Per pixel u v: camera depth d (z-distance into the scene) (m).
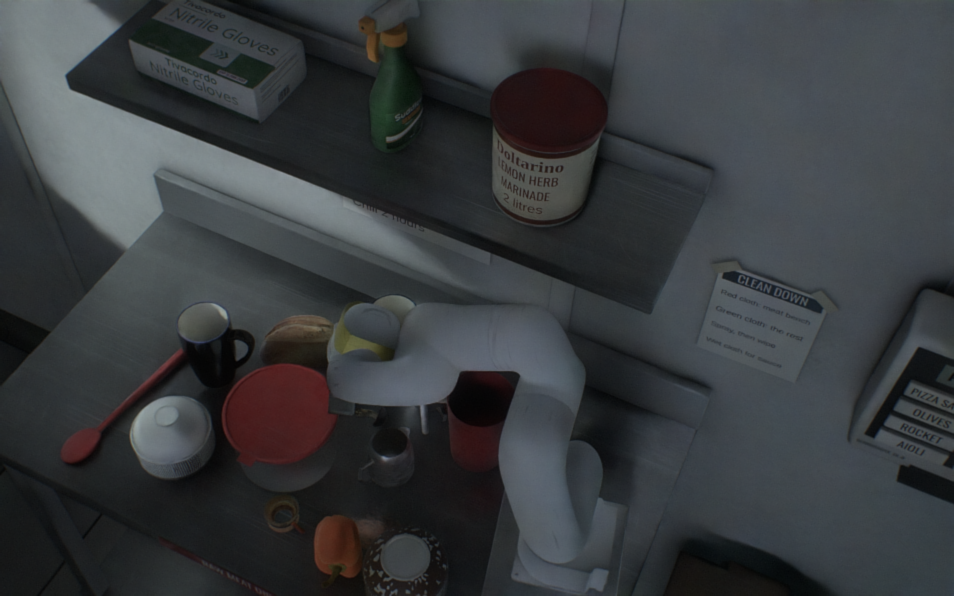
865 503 1.756
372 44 1.274
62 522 1.973
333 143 1.426
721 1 1.205
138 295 1.901
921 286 1.373
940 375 1.312
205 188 1.939
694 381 1.724
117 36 1.548
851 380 1.558
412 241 1.792
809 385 1.607
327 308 1.902
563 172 1.267
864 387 1.556
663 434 1.766
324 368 1.819
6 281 2.679
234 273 1.943
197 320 1.738
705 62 1.273
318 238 1.874
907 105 1.194
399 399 1.253
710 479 1.908
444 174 1.398
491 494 1.680
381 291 1.896
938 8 1.098
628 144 1.400
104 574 2.250
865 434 1.456
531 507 1.247
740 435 1.774
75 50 1.830
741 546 2.025
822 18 1.164
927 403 1.359
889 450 1.460
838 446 1.681
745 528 1.973
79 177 2.137
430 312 1.257
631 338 1.717
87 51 1.816
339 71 1.521
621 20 1.282
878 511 1.756
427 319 1.251
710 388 1.719
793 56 1.214
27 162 2.182
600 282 1.295
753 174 1.363
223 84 1.415
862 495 1.744
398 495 1.672
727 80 1.278
